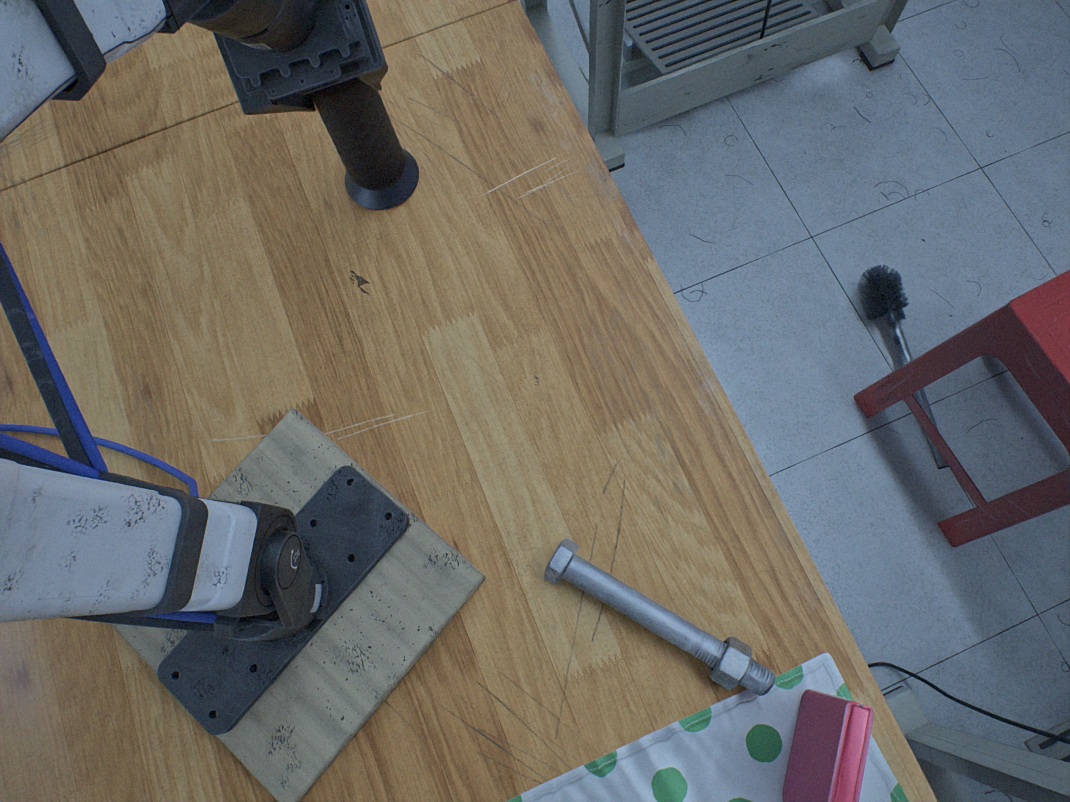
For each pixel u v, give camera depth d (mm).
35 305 631
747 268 1450
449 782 509
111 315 625
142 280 634
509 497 567
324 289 625
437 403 591
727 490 562
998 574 1261
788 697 516
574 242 630
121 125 684
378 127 567
